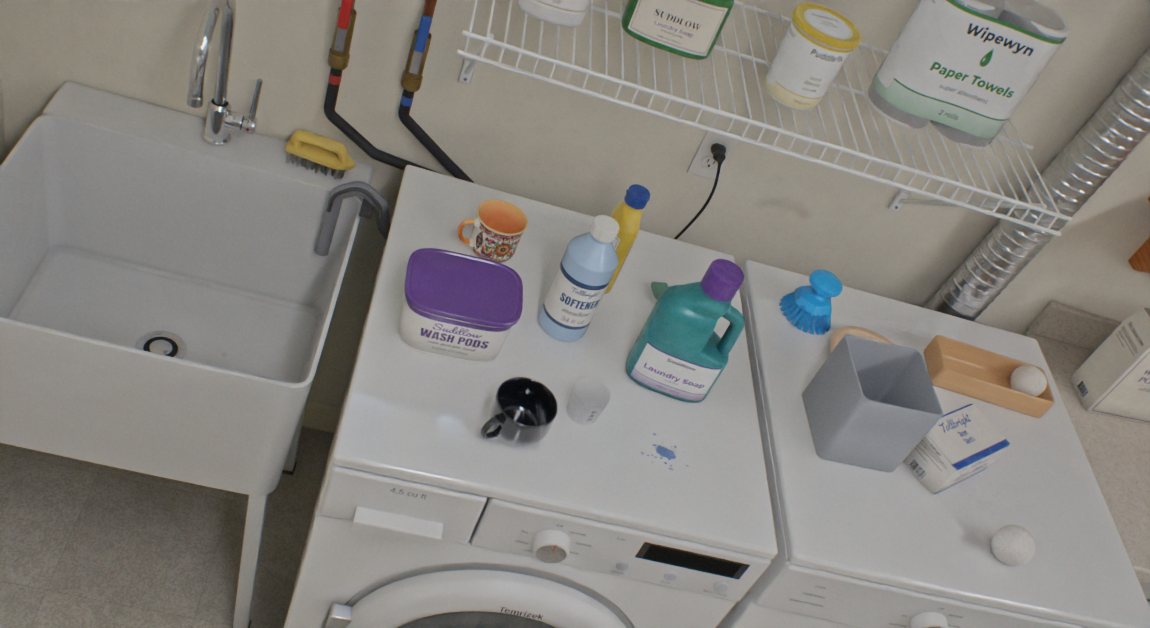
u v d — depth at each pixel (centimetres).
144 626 214.7
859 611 165.4
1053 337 233.2
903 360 177.5
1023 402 197.6
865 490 170.9
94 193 198.2
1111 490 201.9
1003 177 206.3
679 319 160.1
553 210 198.1
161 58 192.6
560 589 161.2
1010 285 225.7
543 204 198.4
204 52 164.4
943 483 173.0
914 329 208.5
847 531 163.0
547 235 191.9
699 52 157.4
